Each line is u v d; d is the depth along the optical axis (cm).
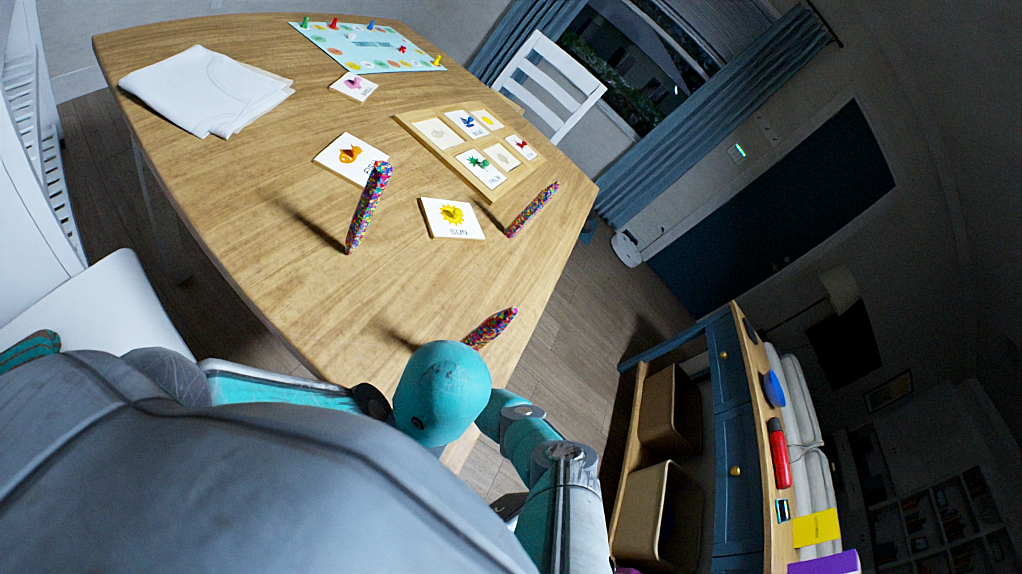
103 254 56.3
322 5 151.8
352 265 32.8
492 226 51.3
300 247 30.0
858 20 106.6
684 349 252.7
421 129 54.1
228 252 24.7
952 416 141.1
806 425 99.8
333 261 31.6
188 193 24.0
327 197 35.2
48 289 27.0
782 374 123.6
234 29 39.2
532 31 212.4
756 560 49.7
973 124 62.3
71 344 23.2
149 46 25.7
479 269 44.2
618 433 150.9
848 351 231.0
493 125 73.2
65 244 27.6
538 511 5.3
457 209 44.5
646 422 132.5
